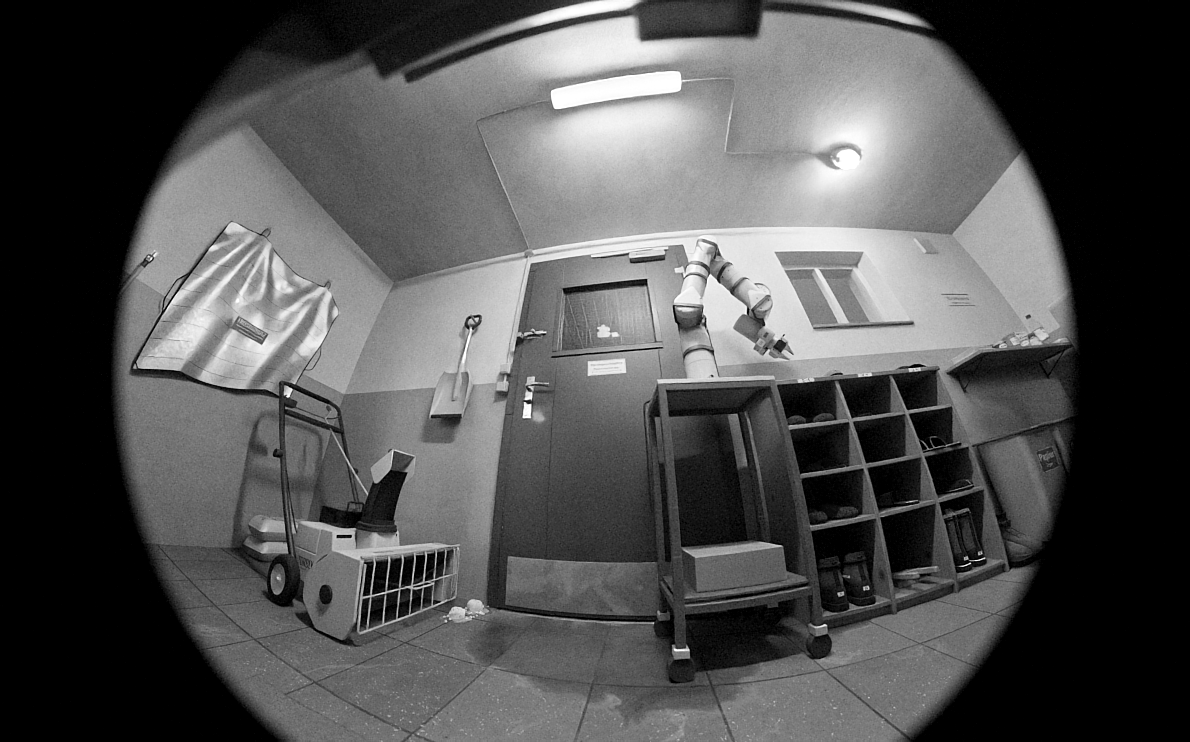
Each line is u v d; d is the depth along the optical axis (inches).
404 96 41.05
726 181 60.94
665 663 23.31
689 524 40.27
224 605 17.34
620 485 44.99
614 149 55.56
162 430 26.00
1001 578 18.12
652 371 53.76
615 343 139.14
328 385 64.56
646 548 39.71
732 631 28.72
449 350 69.06
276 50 2.15
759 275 63.84
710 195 64.94
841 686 14.09
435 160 54.88
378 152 50.49
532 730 13.82
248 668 11.21
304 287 55.74
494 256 84.03
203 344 33.26
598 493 44.95
